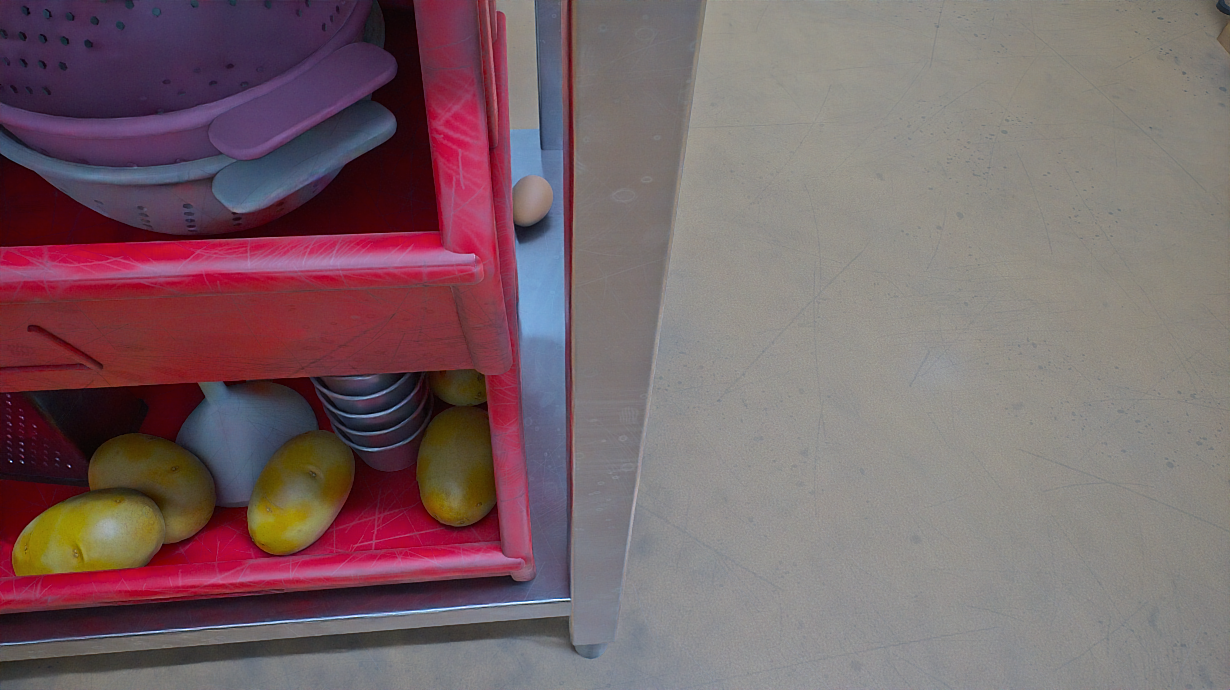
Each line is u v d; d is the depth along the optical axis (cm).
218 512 65.1
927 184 116.5
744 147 119.6
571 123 27.0
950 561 84.7
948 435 93.2
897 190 115.6
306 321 33.5
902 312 103.1
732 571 83.2
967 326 102.3
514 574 57.1
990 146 121.7
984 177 117.8
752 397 95.2
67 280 27.8
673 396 94.8
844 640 79.7
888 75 130.5
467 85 25.9
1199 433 94.6
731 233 109.8
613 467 46.3
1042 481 90.3
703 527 85.8
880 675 78.0
